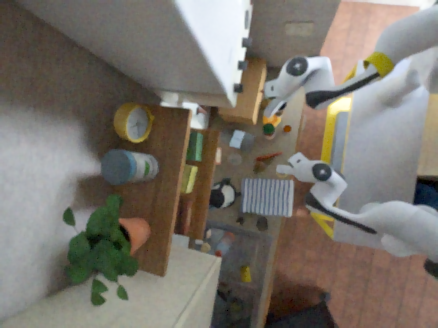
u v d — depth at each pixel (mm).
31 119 390
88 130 510
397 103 1154
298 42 988
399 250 838
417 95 1132
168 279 626
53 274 489
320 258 2033
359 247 1949
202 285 628
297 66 648
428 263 595
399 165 1163
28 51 367
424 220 555
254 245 1296
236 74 665
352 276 1964
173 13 294
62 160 461
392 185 1172
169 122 571
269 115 883
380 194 1186
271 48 1073
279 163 1252
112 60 496
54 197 458
